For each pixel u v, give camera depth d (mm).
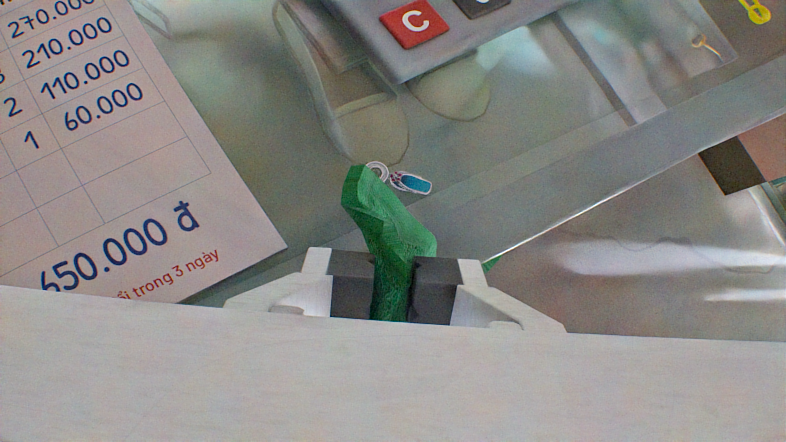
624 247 1295
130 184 206
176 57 631
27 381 69
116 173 205
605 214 1302
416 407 75
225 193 211
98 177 204
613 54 950
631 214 1314
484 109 677
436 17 230
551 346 92
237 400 72
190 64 633
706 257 1331
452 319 132
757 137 1196
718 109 275
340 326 92
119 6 217
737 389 85
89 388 70
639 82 1387
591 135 707
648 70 1194
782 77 287
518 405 78
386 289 135
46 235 197
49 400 67
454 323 131
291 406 73
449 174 664
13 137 200
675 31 1010
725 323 1309
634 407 79
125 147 208
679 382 85
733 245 1351
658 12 967
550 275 1251
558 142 696
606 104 719
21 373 71
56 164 202
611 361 89
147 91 213
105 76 211
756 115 279
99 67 211
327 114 612
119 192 204
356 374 80
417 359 85
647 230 1314
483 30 236
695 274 1317
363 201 142
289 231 619
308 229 623
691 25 535
